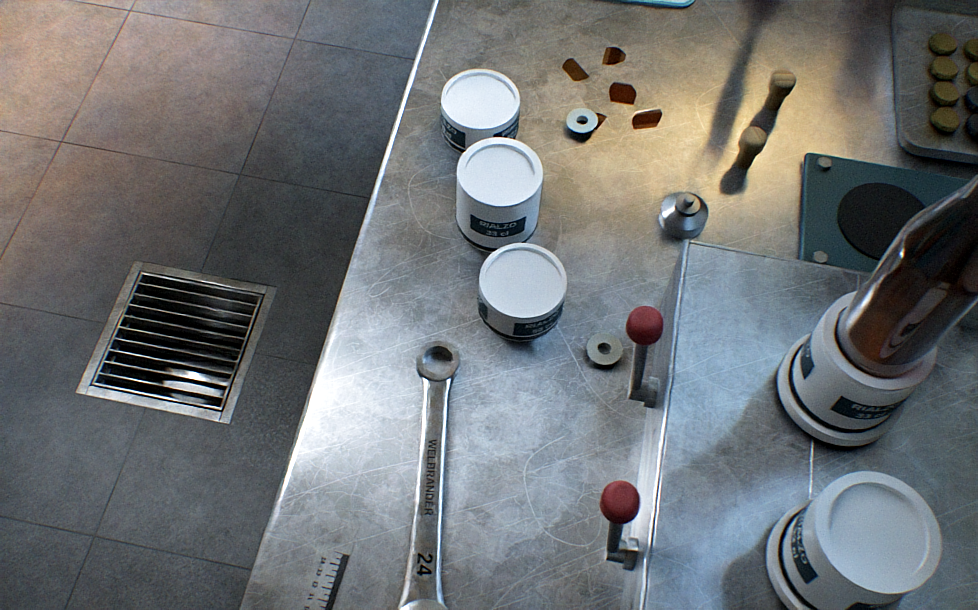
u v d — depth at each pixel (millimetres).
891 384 675
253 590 796
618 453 862
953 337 801
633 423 876
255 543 1721
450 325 919
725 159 1022
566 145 1025
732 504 727
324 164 2123
